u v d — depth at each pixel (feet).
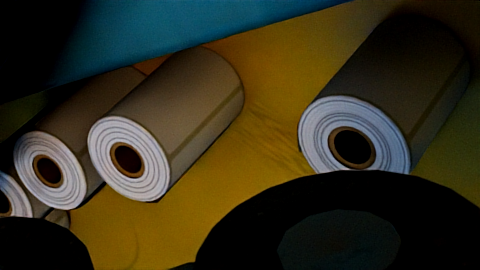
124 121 1.276
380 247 0.176
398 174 0.197
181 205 1.584
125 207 1.659
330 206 0.192
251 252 0.185
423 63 1.142
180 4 1.176
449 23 1.204
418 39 1.173
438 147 1.284
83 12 1.268
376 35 1.203
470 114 1.240
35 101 1.671
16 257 0.201
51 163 1.435
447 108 1.152
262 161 1.454
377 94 1.078
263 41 1.363
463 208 0.183
